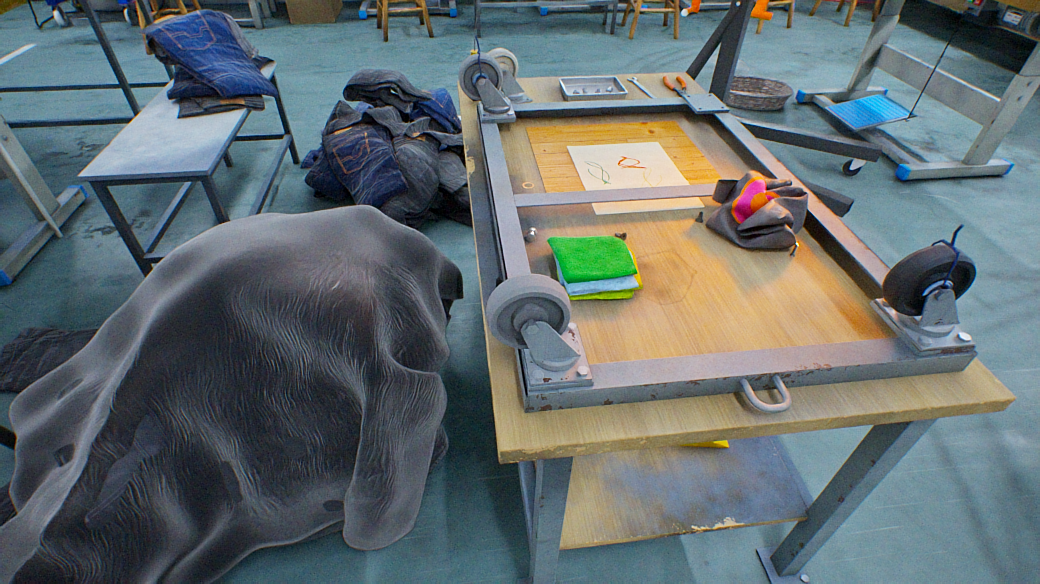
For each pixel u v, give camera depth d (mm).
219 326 934
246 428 917
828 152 2343
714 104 1297
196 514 911
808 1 4696
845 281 868
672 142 1235
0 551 925
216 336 932
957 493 1252
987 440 1361
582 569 1118
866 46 2826
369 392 902
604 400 672
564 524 978
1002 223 2103
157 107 1801
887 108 2625
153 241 1730
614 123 1314
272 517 1001
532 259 904
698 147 1220
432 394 1014
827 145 2328
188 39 1804
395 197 1971
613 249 858
